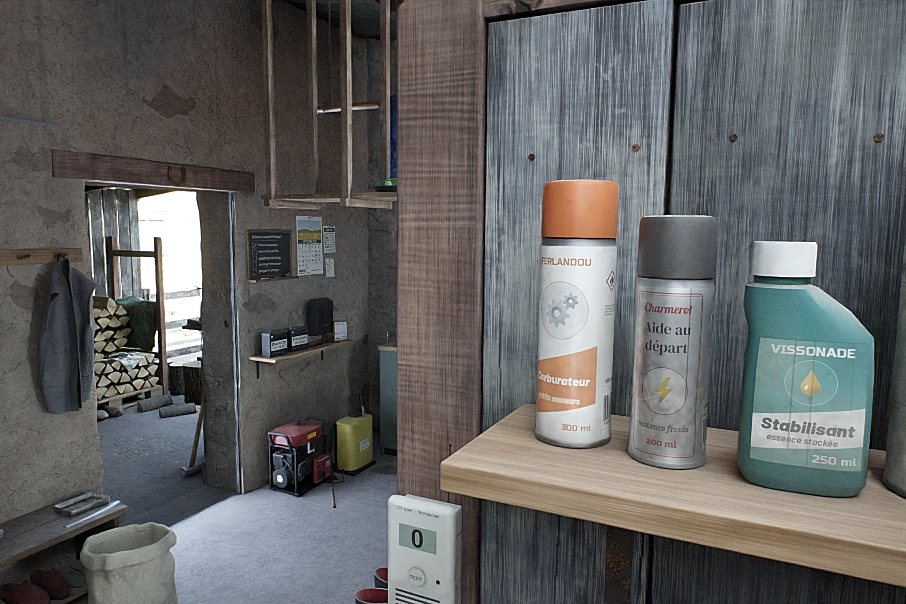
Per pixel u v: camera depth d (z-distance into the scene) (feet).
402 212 2.013
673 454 1.373
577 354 1.478
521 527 1.957
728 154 1.599
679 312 1.338
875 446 1.521
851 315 1.212
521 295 1.882
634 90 1.685
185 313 44.861
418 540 1.971
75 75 10.348
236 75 13.466
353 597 10.380
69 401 10.297
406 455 2.097
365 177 18.002
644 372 1.393
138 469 15.799
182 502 13.922
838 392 1.206
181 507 13.672
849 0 1.457
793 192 1.544
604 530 1.840
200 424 15.154
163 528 9.794
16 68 9.545
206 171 12.832
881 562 1.052
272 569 11.214
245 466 14.369
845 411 1.206
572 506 1.282
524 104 1.821
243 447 14.290
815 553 1.095
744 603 1.688
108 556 8.936
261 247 14.329
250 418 14.425
